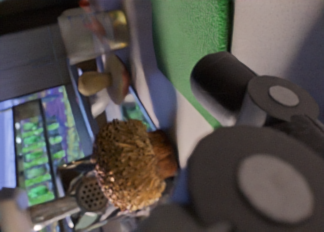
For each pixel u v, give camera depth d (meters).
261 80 0.082
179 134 0.438
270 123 0.072
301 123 0.069
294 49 0.186
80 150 3.125
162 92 0.462
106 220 0.654
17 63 3.649
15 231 0.527
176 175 0.498
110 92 0.646
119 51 0.678
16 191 0.587
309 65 0.178
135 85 0.618
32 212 0.578
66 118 3.539
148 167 0.433
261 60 0.220
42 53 3.702
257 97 0.076
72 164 0.675
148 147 0.437
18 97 3.944
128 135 0.456
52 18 3.700
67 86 4.049
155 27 0.377
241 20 0.230
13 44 3.501
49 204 0.593
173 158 0.467
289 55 0.192
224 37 0.241
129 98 0.696
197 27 0.272
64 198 0.604
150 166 0.438
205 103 0.090
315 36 0.169
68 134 3.324
